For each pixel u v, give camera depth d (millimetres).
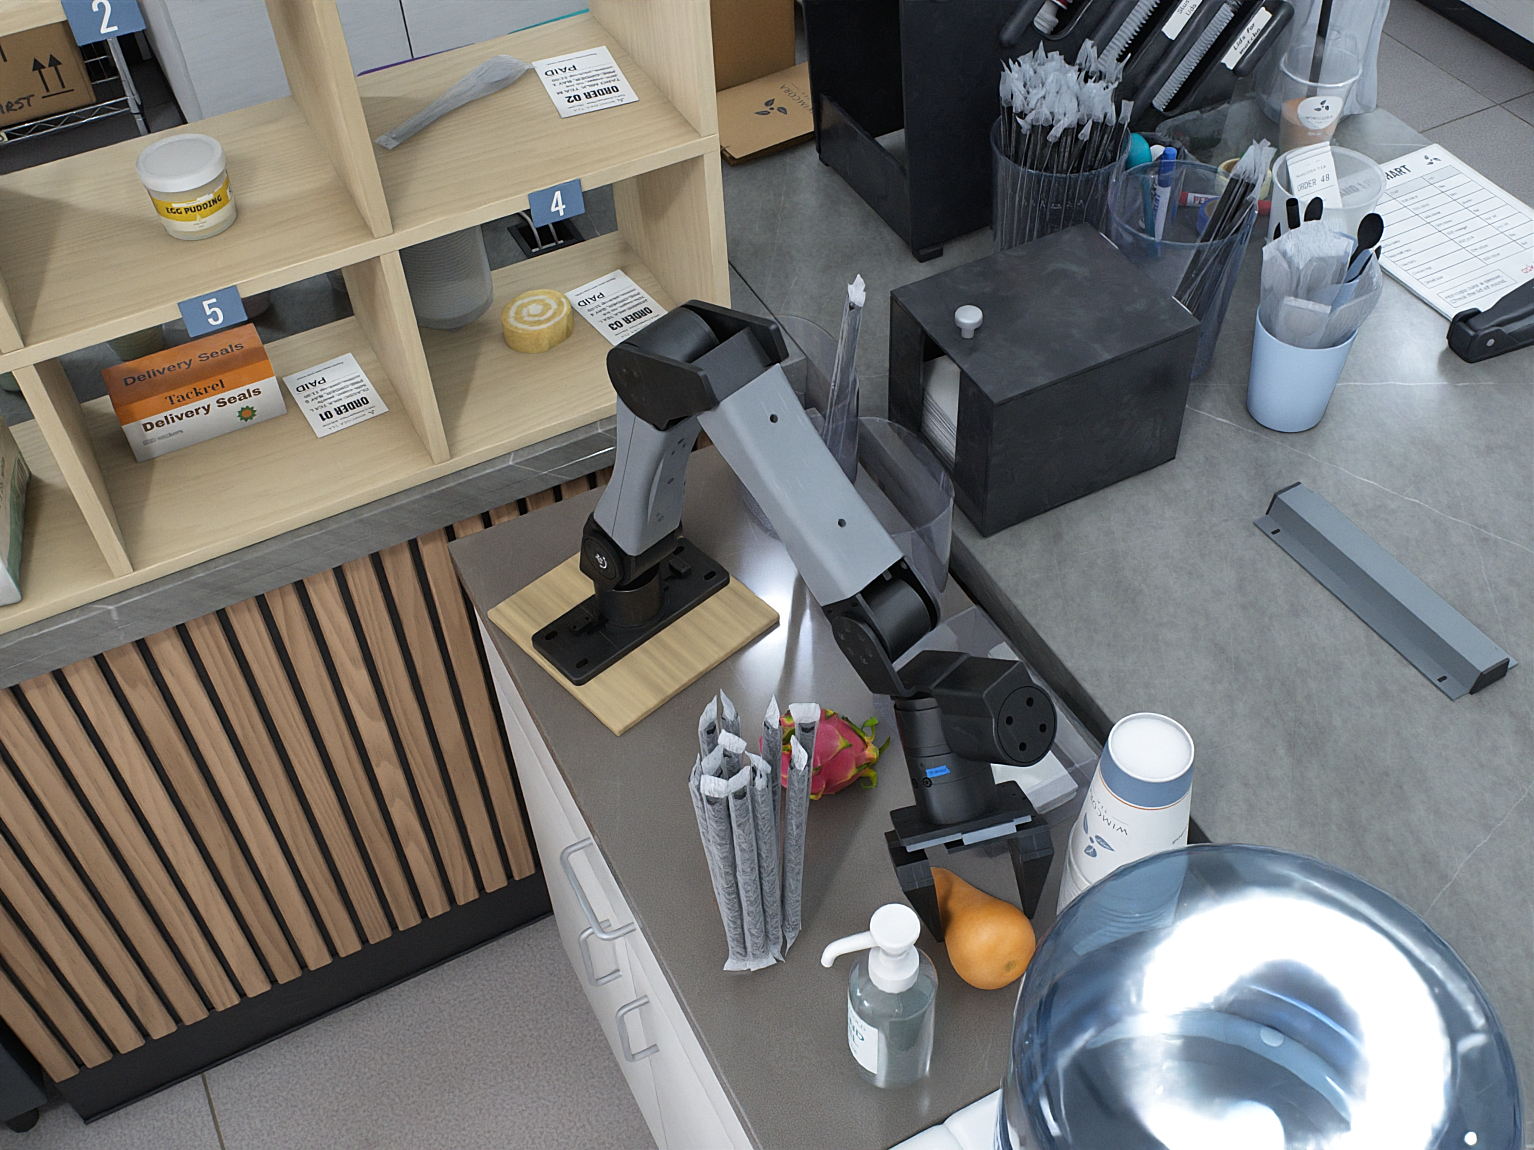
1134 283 1557
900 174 1834
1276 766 1381
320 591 1723
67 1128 2154
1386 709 1418
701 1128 1532
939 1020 1243
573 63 1642
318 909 2083
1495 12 3761
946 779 1190
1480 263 1840
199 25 3162
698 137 1542
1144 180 1810
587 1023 2229
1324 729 1406
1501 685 1431
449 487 1660
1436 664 1446
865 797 1387
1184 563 1546
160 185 1407
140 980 2006
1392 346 1752
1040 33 1746
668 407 1176
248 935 2069
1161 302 1536
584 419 1706
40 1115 2168
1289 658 1461
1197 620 1496
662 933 1304
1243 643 1475
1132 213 1871
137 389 1636
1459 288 1810
